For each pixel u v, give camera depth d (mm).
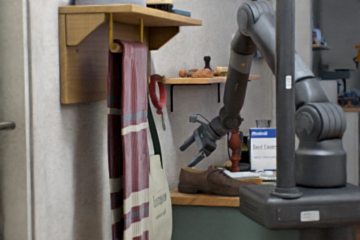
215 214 2622
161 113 2497
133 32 2396
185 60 3031
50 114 1881
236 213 2603
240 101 2672
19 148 1768
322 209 2122
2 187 1785
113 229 1978
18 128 1766
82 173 2068
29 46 1767
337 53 7626
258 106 4544
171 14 2177
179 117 2954
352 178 5547
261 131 3239
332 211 2128
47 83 1865
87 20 1903
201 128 2795
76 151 2030
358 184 5595
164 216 2395
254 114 4425
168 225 2449
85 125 2086
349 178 5552
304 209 2110
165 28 2523
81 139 2061
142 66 2084
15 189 1776
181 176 2716
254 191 2219
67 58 1930
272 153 3248
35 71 1777
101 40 2144
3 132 1776
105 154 2226
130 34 2370
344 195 2144
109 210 2258
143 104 2096
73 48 1964
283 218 2099
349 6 7571
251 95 4336
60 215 1939
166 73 2791
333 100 5592
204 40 3316
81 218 2064
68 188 1983
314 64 7304
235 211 2603
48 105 1870
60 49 1922
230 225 2610
